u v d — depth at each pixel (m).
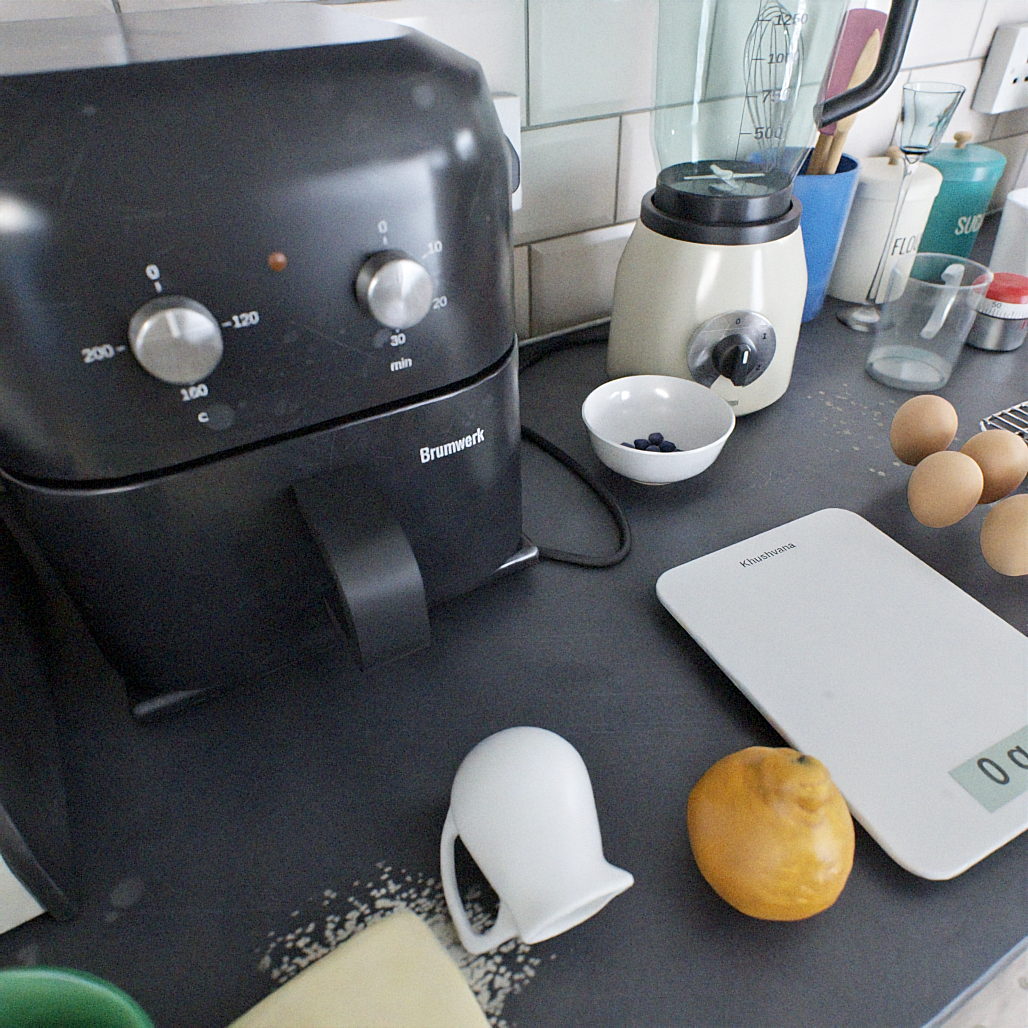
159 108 0.258
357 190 0.292
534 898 0.299
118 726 0.415
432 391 0.368
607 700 0.421
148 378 0.290
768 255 0.563
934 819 0.344
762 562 0.481
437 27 0.561
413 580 0.329
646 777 0.384
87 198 0.252
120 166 0.254
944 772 0.363
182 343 0.276
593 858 0.310
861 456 0.600
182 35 0.322
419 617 0.342
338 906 0.337
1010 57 0.850
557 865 0.301
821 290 0.773
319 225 0.290
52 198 0.248
